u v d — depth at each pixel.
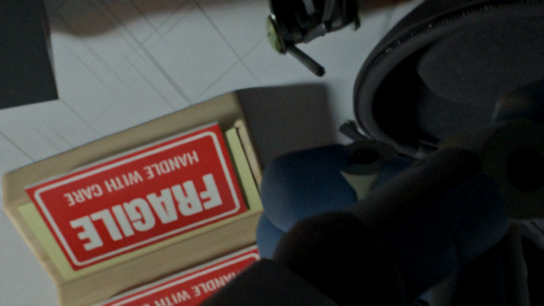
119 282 0.345
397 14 0.333
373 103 0.328
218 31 0.316
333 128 0.364
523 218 0.113
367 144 0.153
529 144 0.114
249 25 0.318
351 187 0.147
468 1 0.280
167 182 0.328
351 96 0.355
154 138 0.325
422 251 0.107
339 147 0.151
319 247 0.104
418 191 0.110
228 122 0.322
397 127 0.355
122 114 0.330
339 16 0.306
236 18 0.315
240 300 0.101
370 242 0.105
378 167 0.146
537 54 0.312
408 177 0.113
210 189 0.336
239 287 0.104
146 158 0.317
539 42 0.308
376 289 0.104
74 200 0.321
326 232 0.106
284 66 0.335
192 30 0.313
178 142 0.316
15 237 0.358
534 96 0.117
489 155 0.112
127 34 0.307
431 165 0.113
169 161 0.321
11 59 0.251
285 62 0.334
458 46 0.308
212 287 0.342
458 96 0.337
